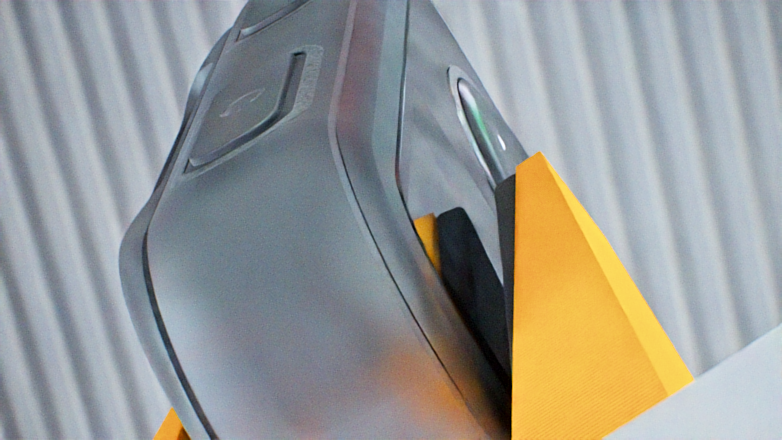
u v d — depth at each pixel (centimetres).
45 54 27.4
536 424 8.8
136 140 27.6
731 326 27.8
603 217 27.5
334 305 10.0
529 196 12.1
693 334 27.9
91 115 27.6
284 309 10.1
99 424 28.7
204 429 10.3
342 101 11.2
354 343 10.0
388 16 13.7
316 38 12.6
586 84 27.1
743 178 27.3
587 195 27.5
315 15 13.3
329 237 10.1
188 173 11.1
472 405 10.2
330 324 10.0
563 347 9.4
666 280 27.7
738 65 26.9
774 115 27.0
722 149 27.2
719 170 27.3
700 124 27.1
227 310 10.2
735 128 27.1
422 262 10.3
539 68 27.0
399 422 10.1
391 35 13.3
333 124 10.8
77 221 28.0
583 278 10.1
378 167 10.6
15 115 27.6
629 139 27.2
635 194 27.4
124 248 11.2
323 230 10.1
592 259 10.3
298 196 10.3
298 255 10.1
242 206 10.4
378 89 11.8
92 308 28.3
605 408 8.5
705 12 26.7
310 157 10.4
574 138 27.3
